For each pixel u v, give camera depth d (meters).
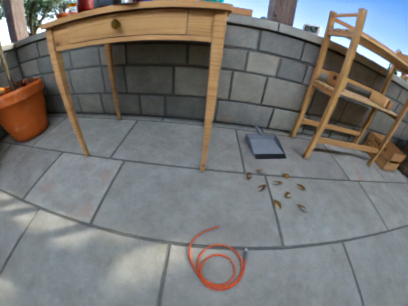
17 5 0.712
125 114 1.310
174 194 0.730
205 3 0.383
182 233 0.586
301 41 0.830
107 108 1.272
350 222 0.609
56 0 2.144
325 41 0.734
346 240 0.540
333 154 1.084
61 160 0.824
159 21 0.439
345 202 0.713
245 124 1.278
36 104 0.895
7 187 0.595
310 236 0.574
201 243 0.559
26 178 0.673
